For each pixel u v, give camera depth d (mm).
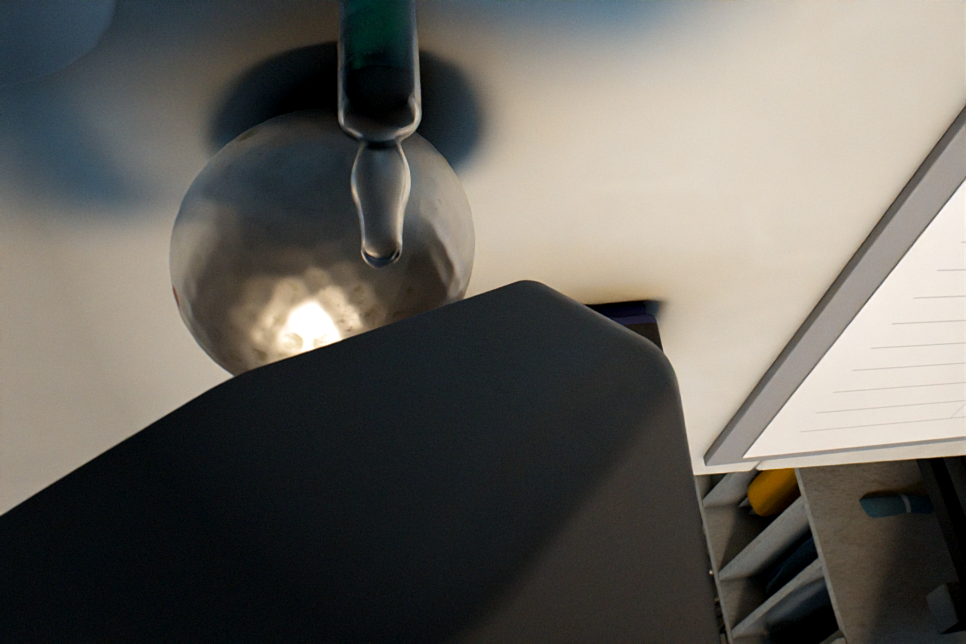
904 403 313
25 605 51
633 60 179
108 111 160
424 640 52
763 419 299
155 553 54
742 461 319
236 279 141
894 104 206
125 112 161
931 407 320
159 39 152
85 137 163
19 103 155
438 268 152
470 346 77
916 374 298
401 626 51
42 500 58
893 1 183
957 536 2048
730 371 277
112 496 59
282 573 53
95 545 55
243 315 141
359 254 143
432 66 169
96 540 55
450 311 82
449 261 154
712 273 238
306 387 70
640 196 209
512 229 207
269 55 159
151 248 186
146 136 166
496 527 59
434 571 55
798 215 228
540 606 60
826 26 184
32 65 132
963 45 197
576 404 70
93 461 62
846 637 2129
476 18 163
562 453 66
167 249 187
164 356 212
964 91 208
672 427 78
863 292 255
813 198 224
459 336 78
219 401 68
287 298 141
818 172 217
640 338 80
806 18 181
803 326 266
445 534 57
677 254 228
